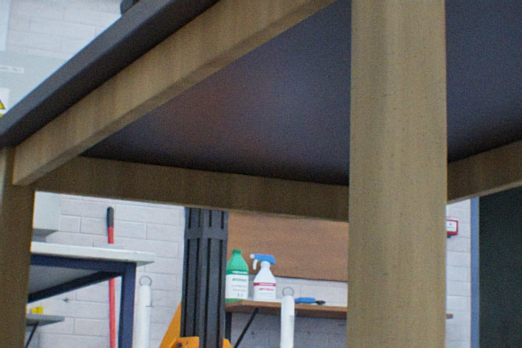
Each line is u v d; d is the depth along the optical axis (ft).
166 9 4.289
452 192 6.448
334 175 6.900
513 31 4.417
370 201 2.998
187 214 8.541
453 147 6.182
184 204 6.748
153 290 16.285
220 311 8.345
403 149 2.997
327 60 4.825
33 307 15.595
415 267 2.938
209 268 8.356
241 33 3.974
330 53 4.736
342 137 6.038
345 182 7.078
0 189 6.332
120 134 6.084
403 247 2.936
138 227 16.397
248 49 4.044
